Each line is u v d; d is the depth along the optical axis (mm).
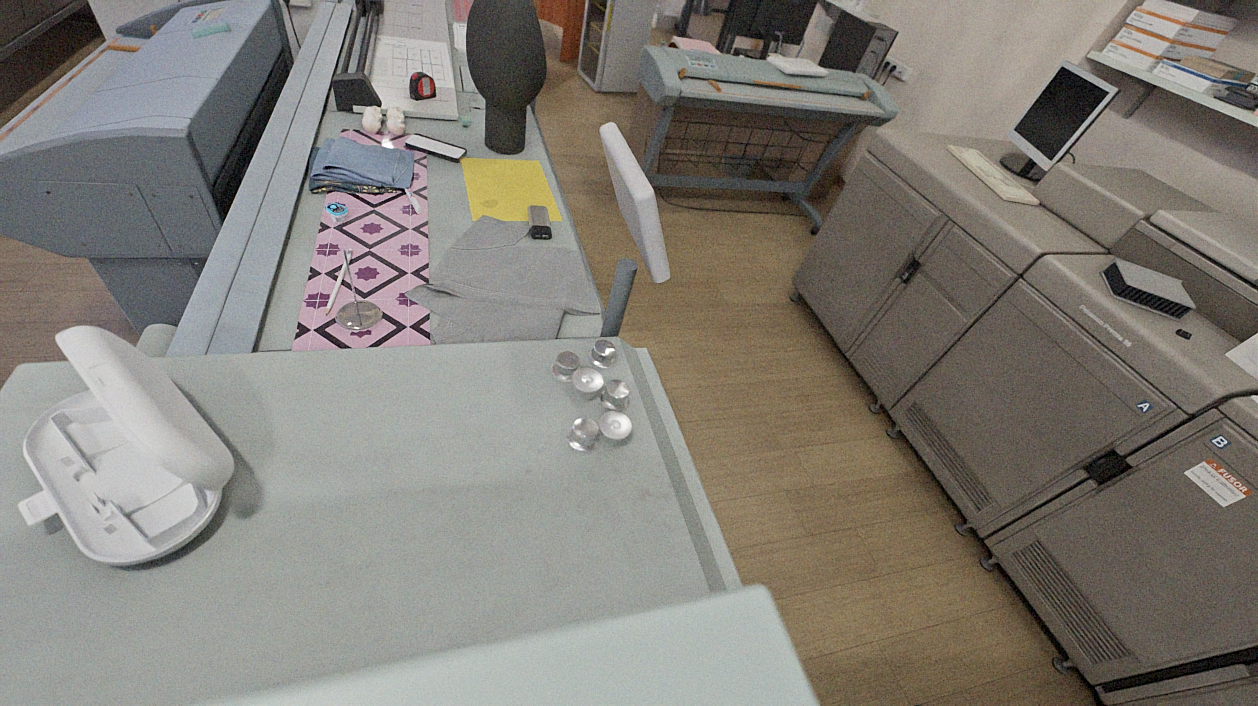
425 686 248
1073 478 1654
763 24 3071
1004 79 2970
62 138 1221
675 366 2430
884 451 2293
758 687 274
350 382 662
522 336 909
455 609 500
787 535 1914
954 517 2110
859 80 3118
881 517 2045
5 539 474
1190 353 1418
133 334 2010
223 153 1520
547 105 4331
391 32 1808
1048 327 1694
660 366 2412
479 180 1260
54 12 3095
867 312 2432
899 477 2205
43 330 1950
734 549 1836
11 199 1271
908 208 2179
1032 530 1776
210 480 464
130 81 1498
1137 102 2403
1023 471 1793
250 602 474
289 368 660
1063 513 1681
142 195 1335
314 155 1183
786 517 1966
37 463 509
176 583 474
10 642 424
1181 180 2282
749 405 2340
